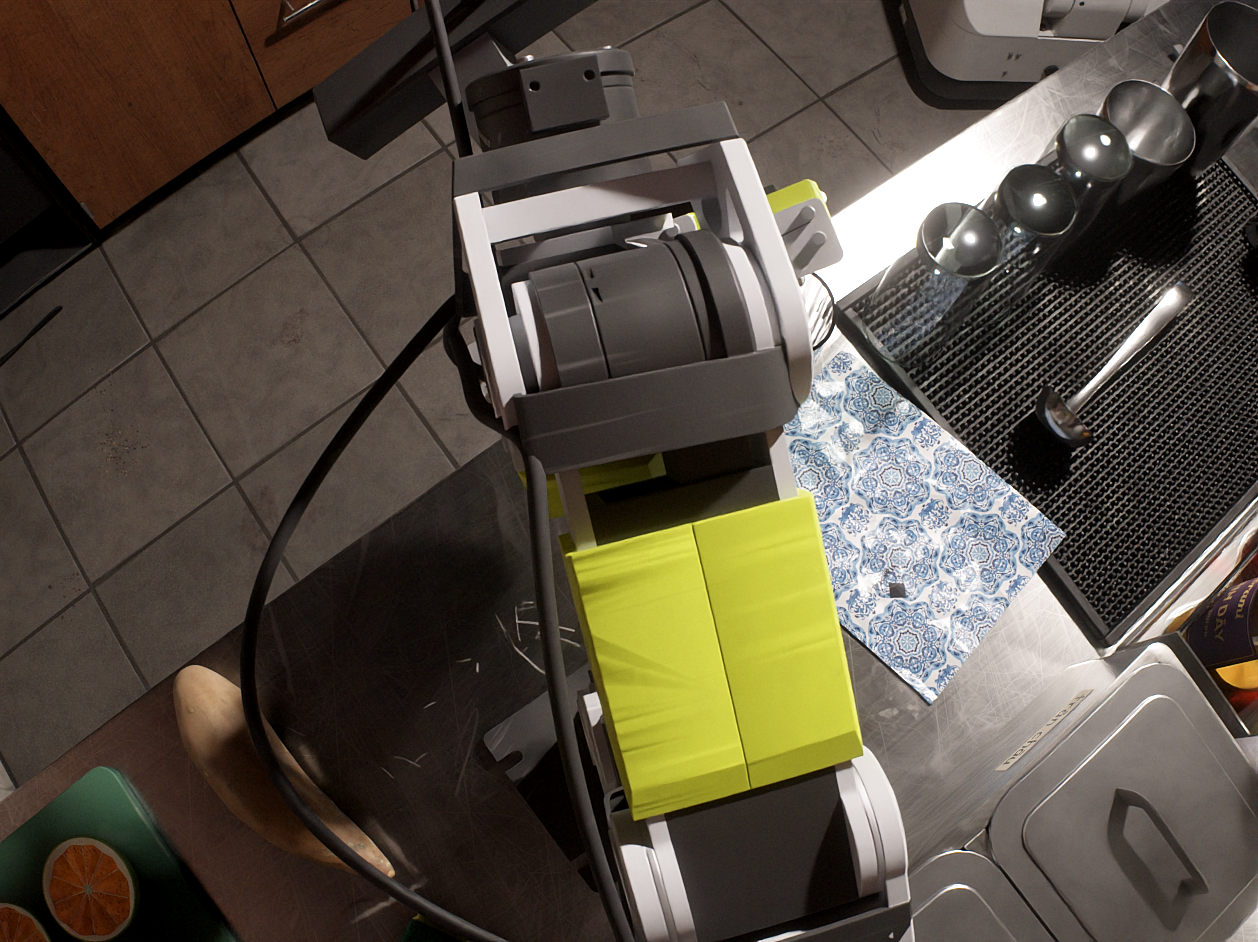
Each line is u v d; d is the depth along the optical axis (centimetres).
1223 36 72.2
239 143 182.3
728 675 28.0
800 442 75.1
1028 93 84.8
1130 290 79.2
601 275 27.0
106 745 67.3
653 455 31.8
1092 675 62.8
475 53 37.8
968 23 164.0
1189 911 53.1
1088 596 71.9
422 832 66.9
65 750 151.5
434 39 34.6
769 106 187.7
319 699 69.1
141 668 155.9
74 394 168.0
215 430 167.1
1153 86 71.7
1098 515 73.5
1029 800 55.2
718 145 28.5
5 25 116.1
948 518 73.8
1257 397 77.4
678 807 28.3
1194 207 82.1
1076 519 74.0
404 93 38.8
